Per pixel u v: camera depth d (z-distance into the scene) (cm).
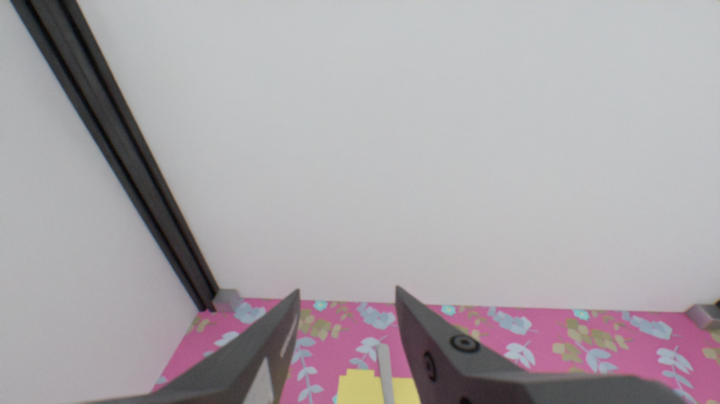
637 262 37.9
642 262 37.9
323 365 38.0
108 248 29.6
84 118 26.4
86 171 27.2
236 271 43.2
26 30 22.3
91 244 27.8
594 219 34.1
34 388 23.2
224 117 28.8
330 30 23.8
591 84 25.3
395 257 39.6
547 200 32.8
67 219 25.6
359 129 28.9
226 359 7.1
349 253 39.6
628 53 23.7
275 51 25.0
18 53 21.8
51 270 24.4
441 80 25.7
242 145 30.6
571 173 30.6
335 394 35.1
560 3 22.0
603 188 31.5
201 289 41.4
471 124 28.0
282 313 9.5
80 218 26.7
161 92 27.6
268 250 40.1
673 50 23.4
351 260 40.4
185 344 40.6
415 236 37.1
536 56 24.2
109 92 26.7
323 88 26.7
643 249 36.5
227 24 23.9
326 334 41.7
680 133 27.4
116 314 30.7
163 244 36.1
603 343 40.0
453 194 33.0
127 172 30.5
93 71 25.5
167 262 38.1
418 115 27.7
